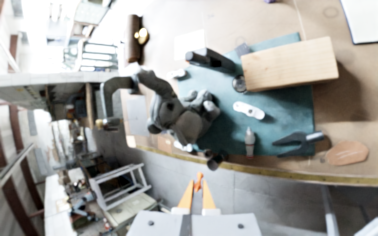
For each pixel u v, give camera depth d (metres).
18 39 2.802
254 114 0.386
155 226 0.115
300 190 0.996
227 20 0.405
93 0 2.440
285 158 0.360
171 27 0.559
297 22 0.282
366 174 0.211
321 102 0.283
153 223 0.118
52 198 2.666
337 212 0.769
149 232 0.107
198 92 0.505
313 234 0.895
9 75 0.881
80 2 2.167
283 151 0.361
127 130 0.939
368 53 0.185
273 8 0.311
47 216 1.994
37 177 4.448
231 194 1.464
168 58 0.595
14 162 1.985
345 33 0.212
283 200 1.099
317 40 0.208
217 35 0.438
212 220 0.122
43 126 4.895
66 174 4.087
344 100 0.244
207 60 0.293
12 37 2.586
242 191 1.373
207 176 1.647
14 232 1.295
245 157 0.441
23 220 1.726
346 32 0.209
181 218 0.126
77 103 1.663
